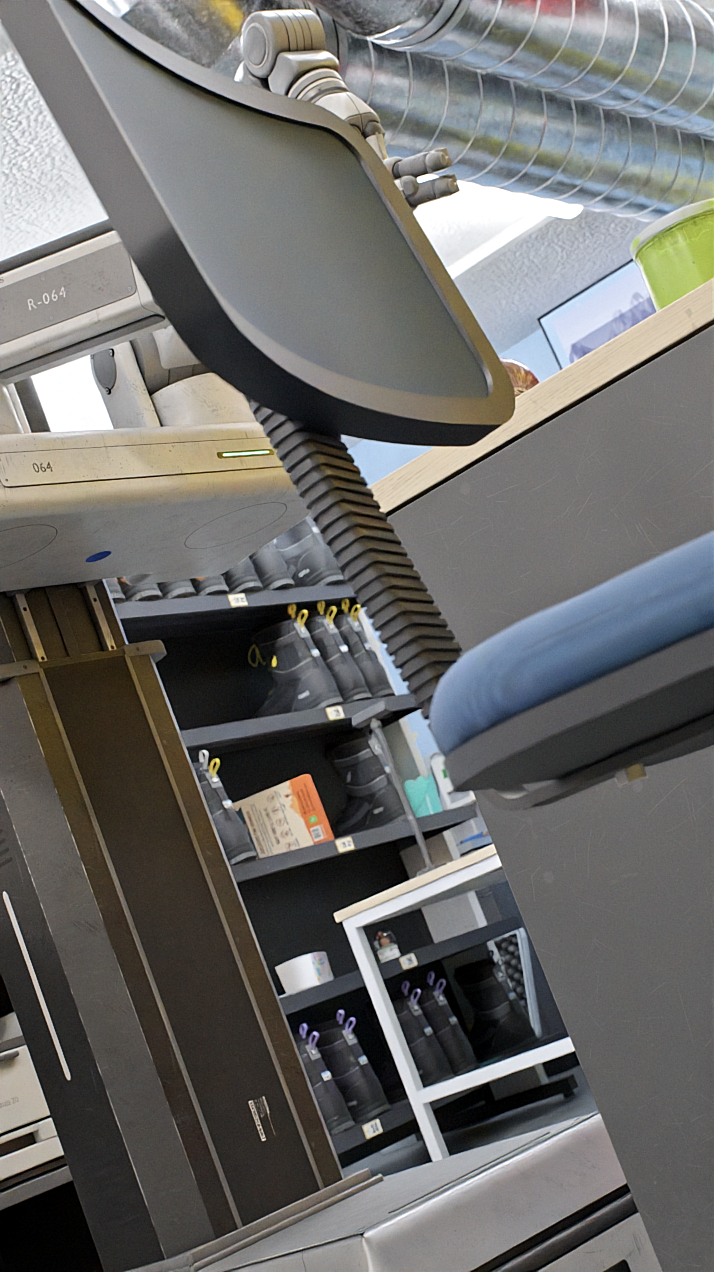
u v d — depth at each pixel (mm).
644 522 1613
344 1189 2154
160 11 3624
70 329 1928
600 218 6489
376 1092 5168
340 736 6218
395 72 4004
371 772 5798
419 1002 5549
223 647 5961
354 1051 5193
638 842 1641
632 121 4819
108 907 2091
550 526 1666
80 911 2082
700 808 1604
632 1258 1882
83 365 6024
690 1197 1640
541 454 1666
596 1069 1684
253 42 1939
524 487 1679
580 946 1683
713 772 1595
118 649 2242
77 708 2168
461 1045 5512
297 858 5304
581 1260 1835
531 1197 1857
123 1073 2051
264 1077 2143
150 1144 2038
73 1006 2068
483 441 1699
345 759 5832
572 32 3996
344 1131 5022
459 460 1716
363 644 5955
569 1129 1970
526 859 1709
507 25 3825
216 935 2175
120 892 2108
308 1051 5063
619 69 4206
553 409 1655
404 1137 5684
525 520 1681
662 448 1598
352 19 3630
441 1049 5441
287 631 5752
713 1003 1612
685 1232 1645
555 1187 1881
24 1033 2132
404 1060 5031
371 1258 1721
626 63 4208
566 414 1648
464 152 4323
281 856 5259
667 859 1626
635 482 1615
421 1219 1779
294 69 1906
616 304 7063
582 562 1651
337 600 6171
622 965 1660
